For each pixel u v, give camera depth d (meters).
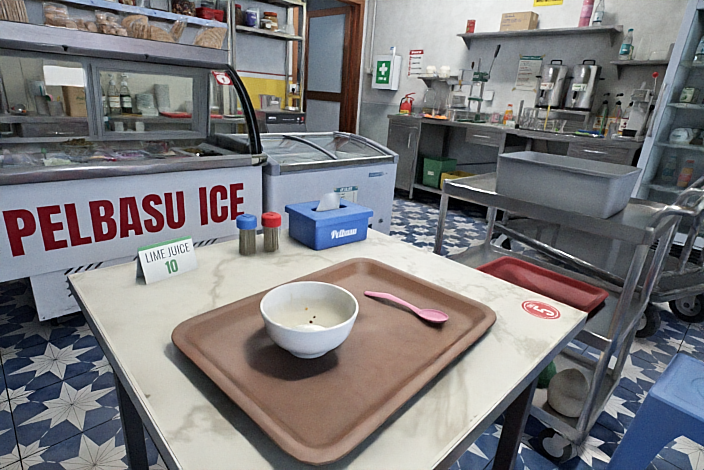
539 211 1.109
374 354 0.496
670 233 1.221
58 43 1.675
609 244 2.397
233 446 0.358
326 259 0.770
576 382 1.199
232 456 0.349
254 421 0.362
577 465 1.236
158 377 0.434
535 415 1.233
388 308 0.605
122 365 0.448
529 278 1.426
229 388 0.396
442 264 0.787
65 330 1.698
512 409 0.700
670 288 1.846
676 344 1.934
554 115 3.631
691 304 2.095
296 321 0.527
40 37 1.631
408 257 0.809
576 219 1.044
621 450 0.964
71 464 1.121
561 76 3.333
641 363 1.766
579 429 1.143
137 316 0.542
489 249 1.686
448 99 4.153
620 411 1.473
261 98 3.918
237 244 0.811
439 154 4.352
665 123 2.776
